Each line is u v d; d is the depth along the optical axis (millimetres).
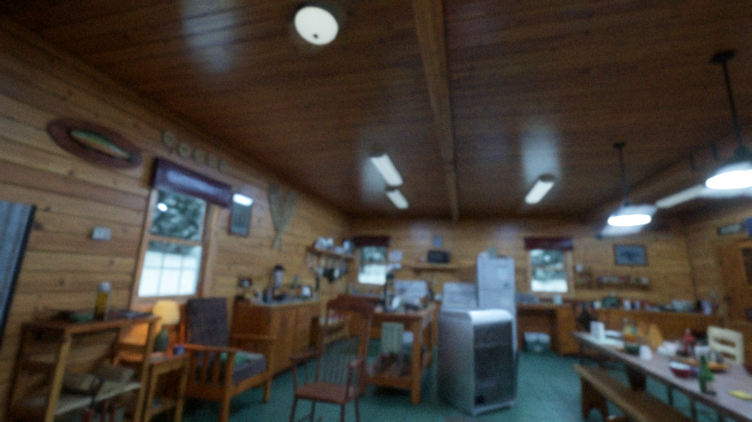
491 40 2144
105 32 2231
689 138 3405
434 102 2570
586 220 6989
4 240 2086
